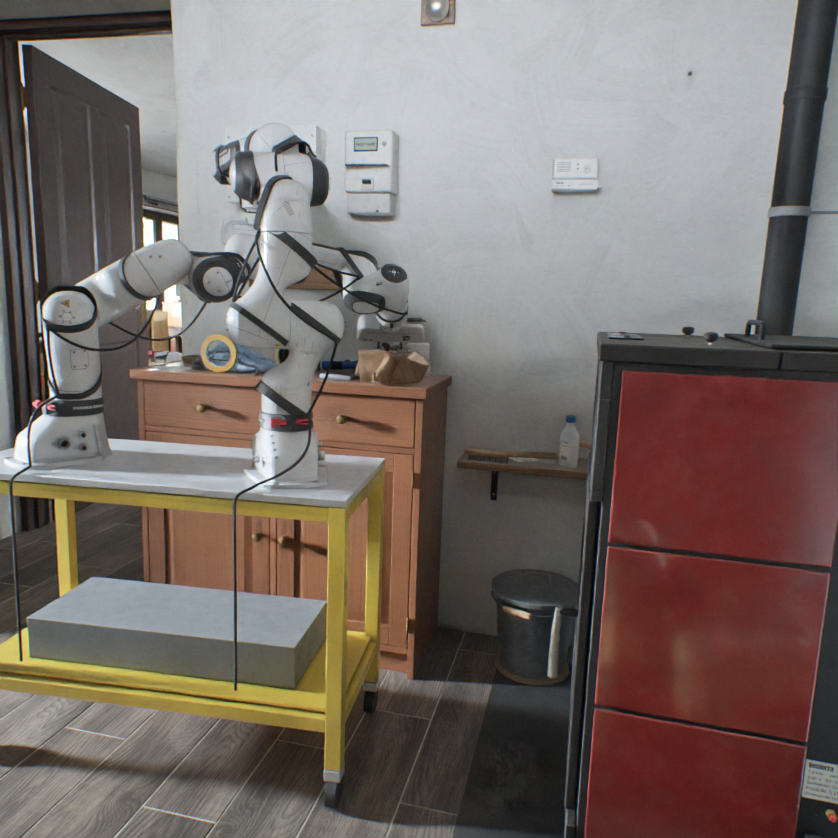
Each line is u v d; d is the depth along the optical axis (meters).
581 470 1.960
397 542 1.951
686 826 1.260
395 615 1.989
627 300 2.019
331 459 1.718
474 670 2.072
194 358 2.061
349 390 1.895
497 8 1.983
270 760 1.648
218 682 1.568
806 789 1.202
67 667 1.613
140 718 1.794
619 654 1.239
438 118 2.067
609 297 2.032
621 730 1.261
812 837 1.206
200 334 2.376
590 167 1.944
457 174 2.082
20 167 2.906
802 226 1.580
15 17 2.709
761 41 1.839
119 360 3.703
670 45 1.889
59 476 1.485
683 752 1.239
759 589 1.163
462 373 2.173
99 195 3.435
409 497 1.921
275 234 1.452
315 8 2.104
